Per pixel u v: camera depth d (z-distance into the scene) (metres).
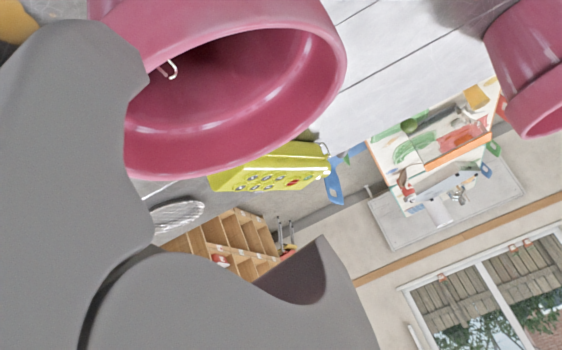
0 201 0.051
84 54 0.089
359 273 4.347
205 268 0.073
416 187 2.951
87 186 0.063
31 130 0.062
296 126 0.298
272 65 0.304
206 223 3.085
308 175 0.615
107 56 0.100
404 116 0.696
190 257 0.071
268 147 0.306
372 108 0.626
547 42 0.488
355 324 0.108
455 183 3.042
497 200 4.009
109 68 0.094
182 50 0.186
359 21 0.439
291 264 0.131
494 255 4.111
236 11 0.189
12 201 0.053
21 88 0.066
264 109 0.315
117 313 0.054
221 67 0.322
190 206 0.691
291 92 0.303
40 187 0.057
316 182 3.826
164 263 0.066
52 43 0.082
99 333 0.051
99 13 0.224
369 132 0.700
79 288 0.052
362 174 4.112
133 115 0.281
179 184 0.608
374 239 4.382
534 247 3.968
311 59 0.282
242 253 3.143
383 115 0.662
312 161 0.612
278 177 0.580
